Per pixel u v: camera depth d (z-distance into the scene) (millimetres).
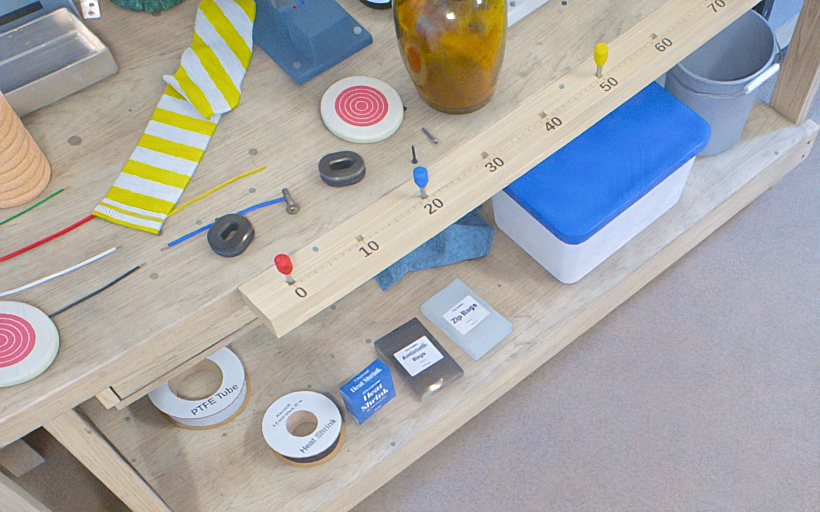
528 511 1891
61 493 1874
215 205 1055
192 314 994
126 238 1029
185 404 1692
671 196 1945
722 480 1938
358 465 1701
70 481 1886
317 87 1137
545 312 1867
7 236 1022
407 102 1134
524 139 1117
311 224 1050
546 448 1958
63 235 1026
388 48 1169
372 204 1067
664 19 1206
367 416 1737
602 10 1210
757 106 2122
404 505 1887
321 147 1098
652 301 2135
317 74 1141
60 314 984
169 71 1134
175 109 1107
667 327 2105
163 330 983
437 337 1832
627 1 1218
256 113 1115
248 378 1771
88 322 981
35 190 1039
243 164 1082
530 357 1860
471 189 1083
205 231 1039
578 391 2023
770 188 2278
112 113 1102
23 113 1083
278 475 1686
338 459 1705
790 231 2233
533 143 1115
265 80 1137
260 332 1819
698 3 1219
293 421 1713
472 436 1964
